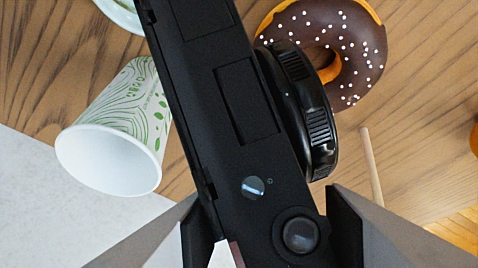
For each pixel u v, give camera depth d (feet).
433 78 0.935
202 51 0.292
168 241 0.212
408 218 1.412
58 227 1.281
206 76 0.288
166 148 1.295
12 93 1.192
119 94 0.837
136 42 0.977
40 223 1.255
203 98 0.284
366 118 1.065
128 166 0.963
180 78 0.290
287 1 0.780
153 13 0.310
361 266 0.230
